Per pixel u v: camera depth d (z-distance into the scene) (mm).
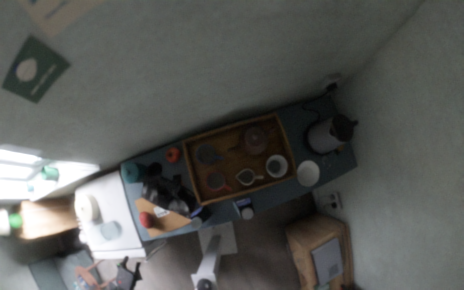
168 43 244
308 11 233
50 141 313
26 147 249
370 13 217
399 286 348
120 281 468
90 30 141
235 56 344
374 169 650
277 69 450
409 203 411
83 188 777
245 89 526
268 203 720
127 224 738
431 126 268
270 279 1393
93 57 189
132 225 737
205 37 261
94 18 127
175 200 717
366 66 509
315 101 791
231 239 1480
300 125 773
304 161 725
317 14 242
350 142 749
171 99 436
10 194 439
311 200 1523
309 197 1529
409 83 321
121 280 472
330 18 253
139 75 292
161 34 218
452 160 181
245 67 400
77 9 95
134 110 410
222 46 299
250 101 640
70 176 680
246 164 743
